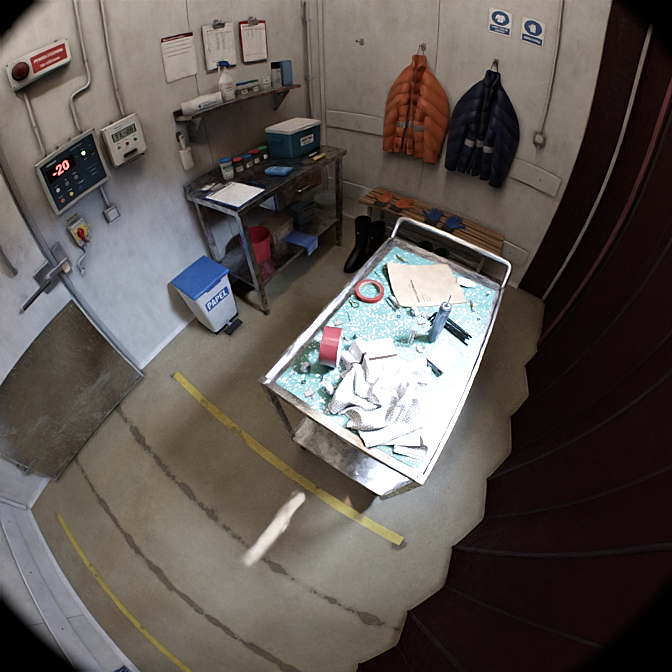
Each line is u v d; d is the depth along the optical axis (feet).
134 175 4.050
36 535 2.745
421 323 3.212
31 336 3.066
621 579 0.588
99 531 3.513
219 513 4.211
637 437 1.407
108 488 4.186
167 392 5.690
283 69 4.880
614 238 3.405
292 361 2.972
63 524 3.319
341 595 3.316
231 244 7.111
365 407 2.523
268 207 5.572
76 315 3.851
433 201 7.458
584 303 3.867
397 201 7.412
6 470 2.735
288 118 6.407
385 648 2.511
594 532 1.229
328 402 2.682
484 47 3.675
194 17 2.806
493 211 6.538
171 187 4.873
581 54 2.341
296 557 3.778
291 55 5.158
